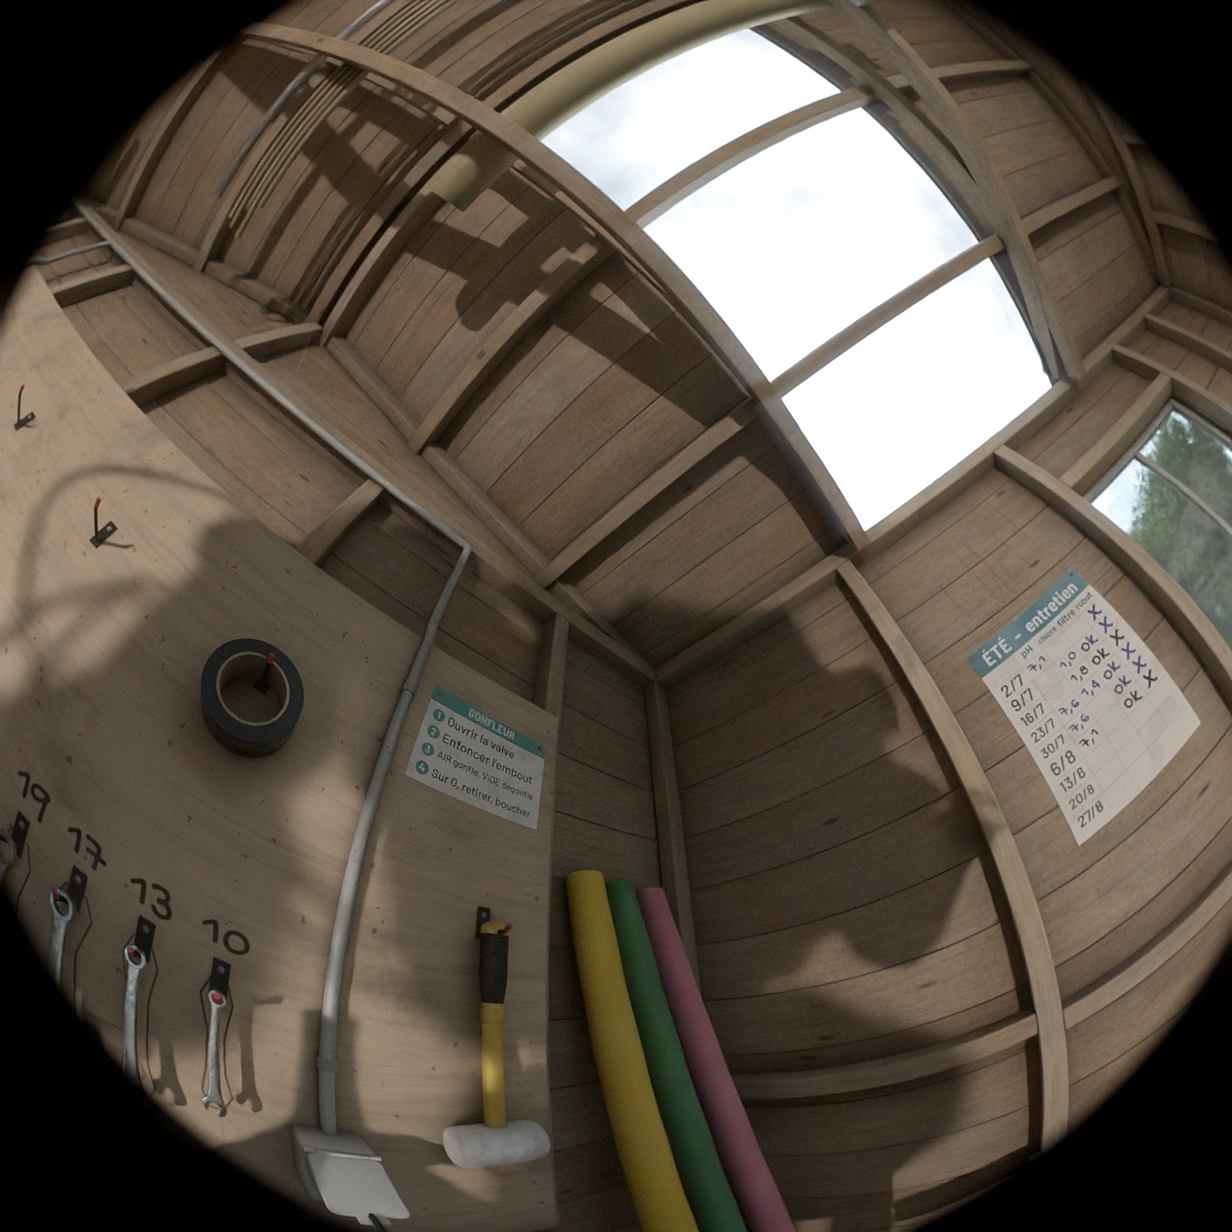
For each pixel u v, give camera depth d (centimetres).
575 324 75.0
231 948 14.3
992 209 34.5
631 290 70.1
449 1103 16.2
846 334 62.7
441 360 81.4
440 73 30.0
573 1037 35.9
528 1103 20.8
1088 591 41.4
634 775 86.1
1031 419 59.2
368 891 29.5
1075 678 38.5
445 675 55.6
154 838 14.2
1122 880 16.3
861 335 62.0
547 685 75.2
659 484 84.1
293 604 40.6
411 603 65.3
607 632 105.7
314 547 48.7
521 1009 31.1
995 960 25.3
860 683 71.4
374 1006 20.8
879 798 56.0
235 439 45.8
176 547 28.1
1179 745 17.2
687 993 43.7
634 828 75.6
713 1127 22.2
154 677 21.3
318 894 25.2
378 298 73.6
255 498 46.4
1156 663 25.7
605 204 43.4
